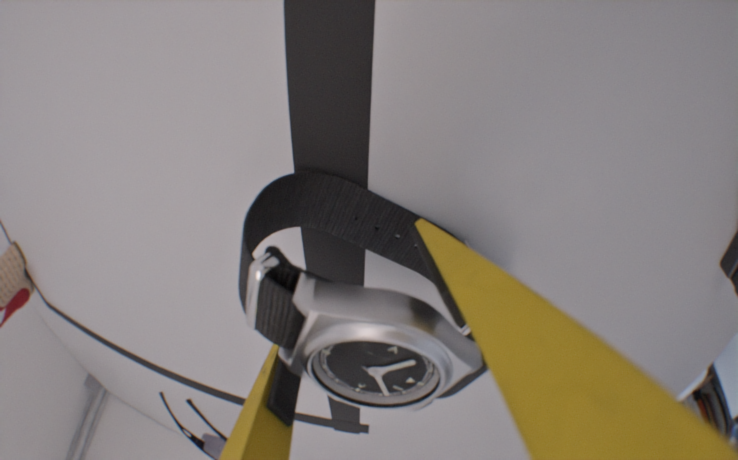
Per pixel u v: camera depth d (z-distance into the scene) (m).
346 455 0.294
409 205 0.089
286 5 0.057
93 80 0.065
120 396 0.491
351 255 0.104
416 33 0.060
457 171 0.081
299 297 0.051
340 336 0.051
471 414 0.186
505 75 0.062
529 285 0.104
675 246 0.081
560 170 0.075
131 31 0.057
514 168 0.077
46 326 0.354
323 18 0.059
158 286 0.136
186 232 0.107
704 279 0.088
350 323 0.051
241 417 0.053
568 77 0.058
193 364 0.196
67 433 0.362
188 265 0.120
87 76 0.064
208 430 0.368
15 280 0.162
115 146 0.083
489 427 0.203
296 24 0.060
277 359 0.068
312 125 0.077
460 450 0.249
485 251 0.097
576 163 0.072
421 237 0.069
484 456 0.266
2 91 0.053
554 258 0.095
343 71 0.067
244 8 0.057
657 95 0.051
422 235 0.067
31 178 0.097
